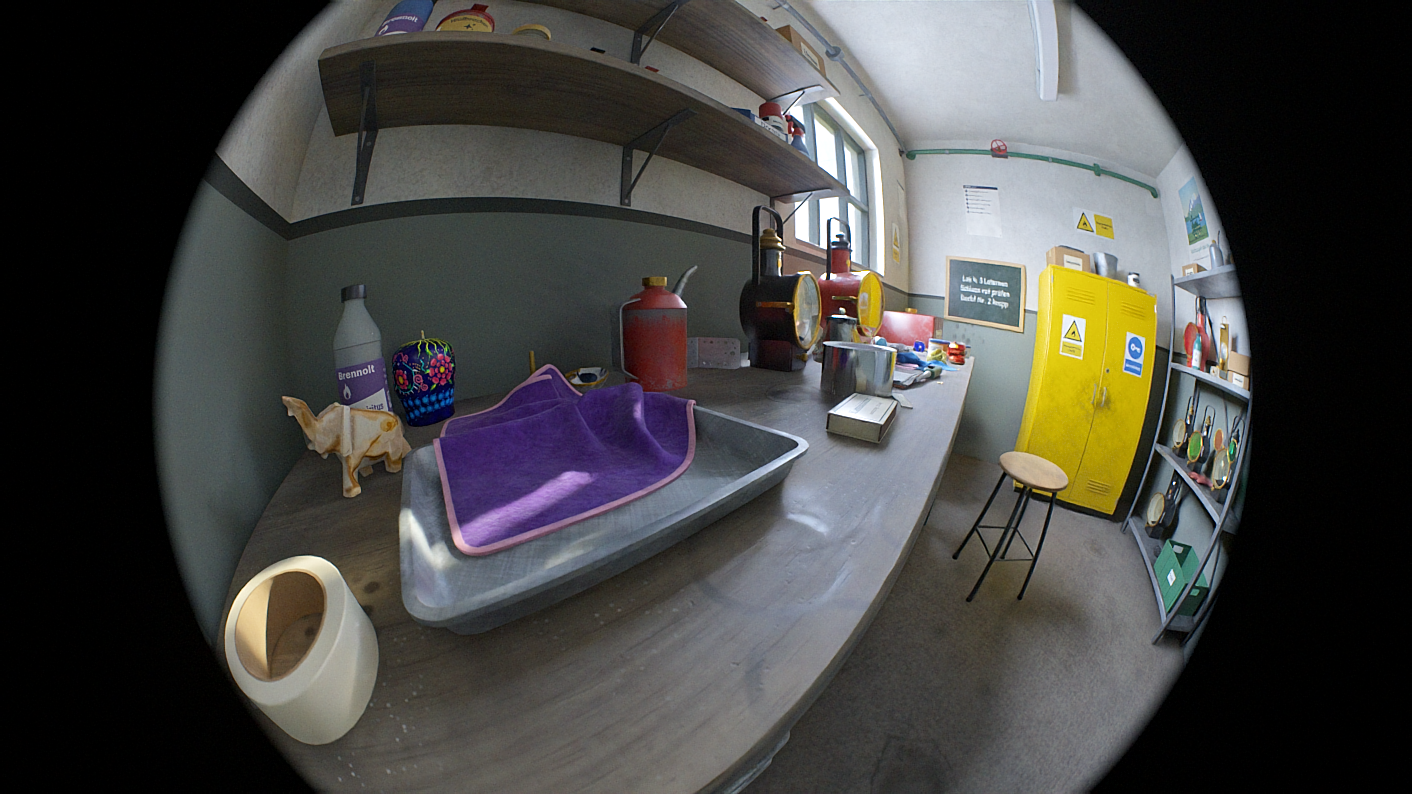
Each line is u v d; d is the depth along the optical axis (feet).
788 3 2.126
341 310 0.987
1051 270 3.762
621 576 0.512
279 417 0.656
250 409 0.415
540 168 1.563
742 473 0.866
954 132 4.874
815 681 0.314
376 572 0.384
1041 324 4.682
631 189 1.947
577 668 0.329
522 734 0.216
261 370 0.509
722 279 2.834
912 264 7.286
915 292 7.430
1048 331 4.113
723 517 0.688
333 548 0.386
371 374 0.841
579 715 0.261
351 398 0.781
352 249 0.943
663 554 0.573
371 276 1.074
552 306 1.884
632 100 1.294
